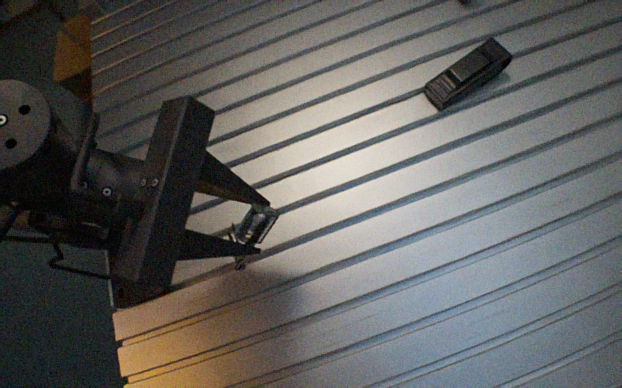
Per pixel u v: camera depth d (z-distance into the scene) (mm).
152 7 655
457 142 469
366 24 553
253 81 551
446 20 531
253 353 415
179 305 450
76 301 1311
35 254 1416
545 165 433
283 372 414
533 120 455
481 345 389
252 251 340
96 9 658
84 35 1402
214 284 452
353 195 461
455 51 510
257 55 568
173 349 432
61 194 266
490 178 439
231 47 583
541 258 398
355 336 404
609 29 482
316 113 513
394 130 485
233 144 518
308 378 396
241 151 512
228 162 510
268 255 465
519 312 383
